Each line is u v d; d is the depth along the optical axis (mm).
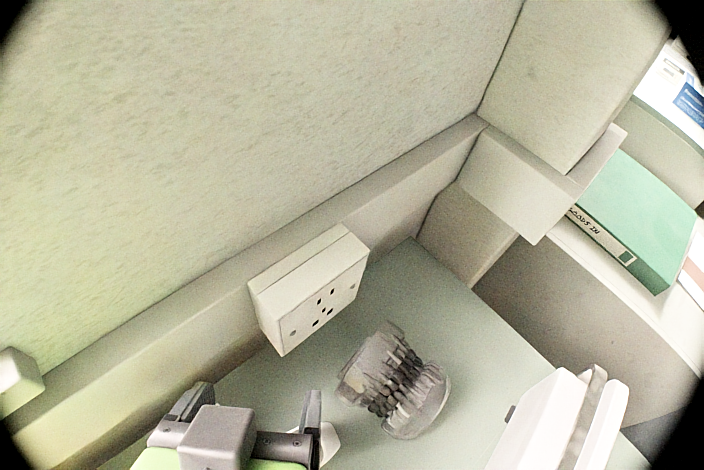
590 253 584
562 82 288
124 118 125
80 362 188
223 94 150
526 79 313
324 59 177
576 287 596
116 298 187
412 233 554
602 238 585
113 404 213
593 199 610
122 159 136
